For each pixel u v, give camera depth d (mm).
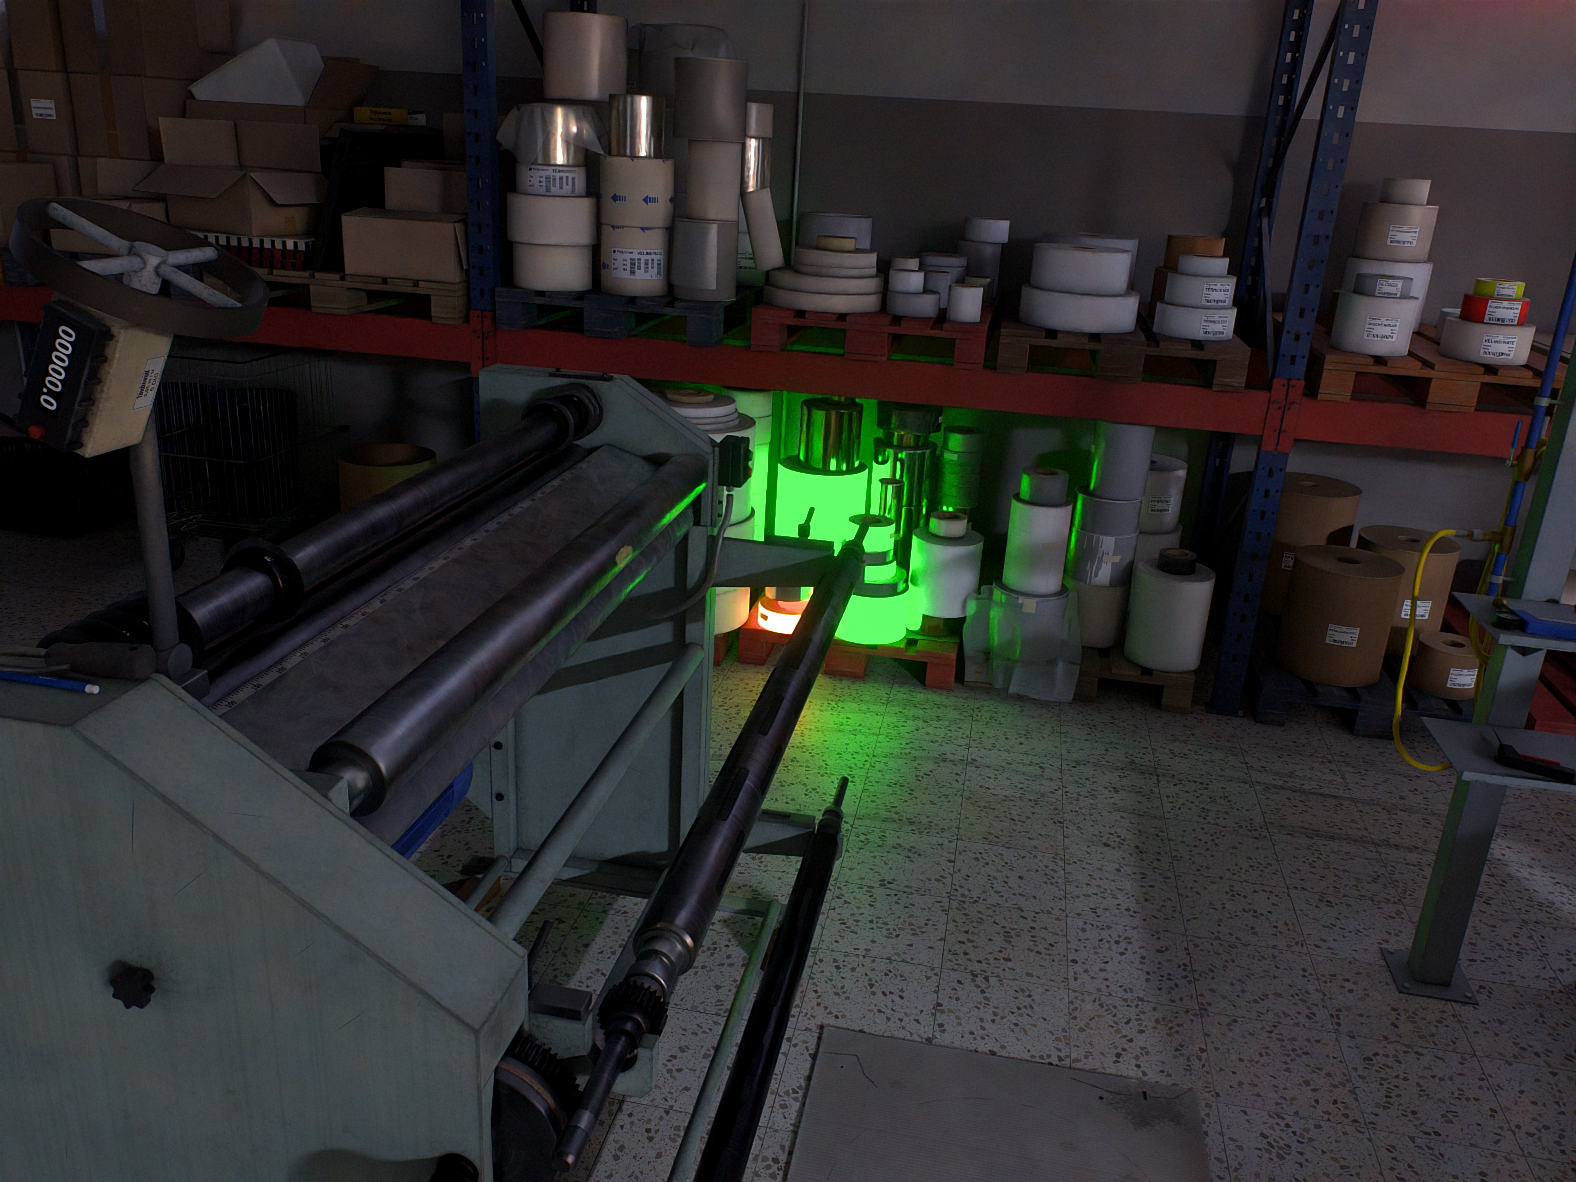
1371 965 3070
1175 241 4474
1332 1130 2534
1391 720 4273
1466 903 2918
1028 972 2967
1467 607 2596
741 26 5085
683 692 2829
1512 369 3866
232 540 5127
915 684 4521
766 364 4336
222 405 5108
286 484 5146
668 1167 2347
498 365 2728
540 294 4420
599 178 4634
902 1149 2412
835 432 4824
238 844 1071
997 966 2982
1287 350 4001
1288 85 4721
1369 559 4416
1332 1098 2621
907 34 4978
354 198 4562
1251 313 5011
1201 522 5262
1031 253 5163
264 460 5210
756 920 3103
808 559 2665
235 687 1474
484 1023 1092
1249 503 4207
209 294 1109
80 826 1085
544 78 4559
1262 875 3432
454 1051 1089
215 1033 1136
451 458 2065
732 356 4350
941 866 3384
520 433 2287
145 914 1104
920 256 4727
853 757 3957
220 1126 1175
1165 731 4266
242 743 1163
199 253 1176
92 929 1123
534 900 1857
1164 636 4354
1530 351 4306
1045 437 5402
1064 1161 2406
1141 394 4132
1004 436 5434
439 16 5298
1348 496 4851
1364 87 4739
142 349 1112
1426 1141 2519
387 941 1092
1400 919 3267
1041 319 4172
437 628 1717
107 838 1084
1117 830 3618
